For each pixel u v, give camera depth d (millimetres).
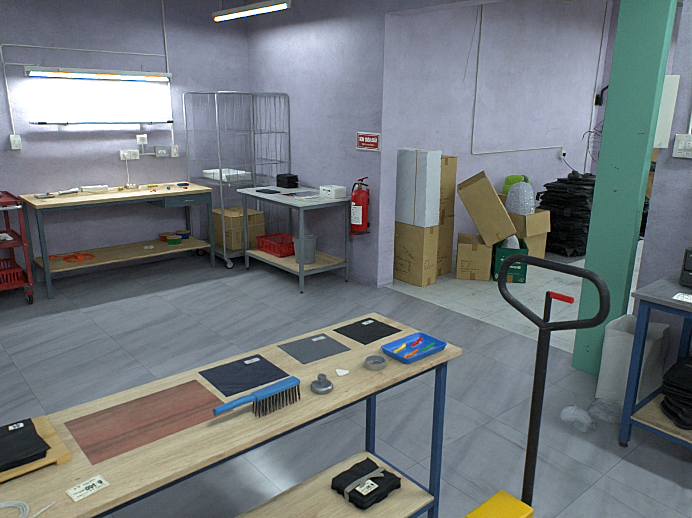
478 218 5075
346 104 4990
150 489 1284
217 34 5772
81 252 5253
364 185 4829
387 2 4430
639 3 2985
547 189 6477
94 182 5296
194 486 2479
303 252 4852
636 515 2349
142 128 5474
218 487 2473
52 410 3067
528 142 6679
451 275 5510
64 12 4855
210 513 2320
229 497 2413
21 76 4749
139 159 5522
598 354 3483
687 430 2638
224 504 2371
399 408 3118
